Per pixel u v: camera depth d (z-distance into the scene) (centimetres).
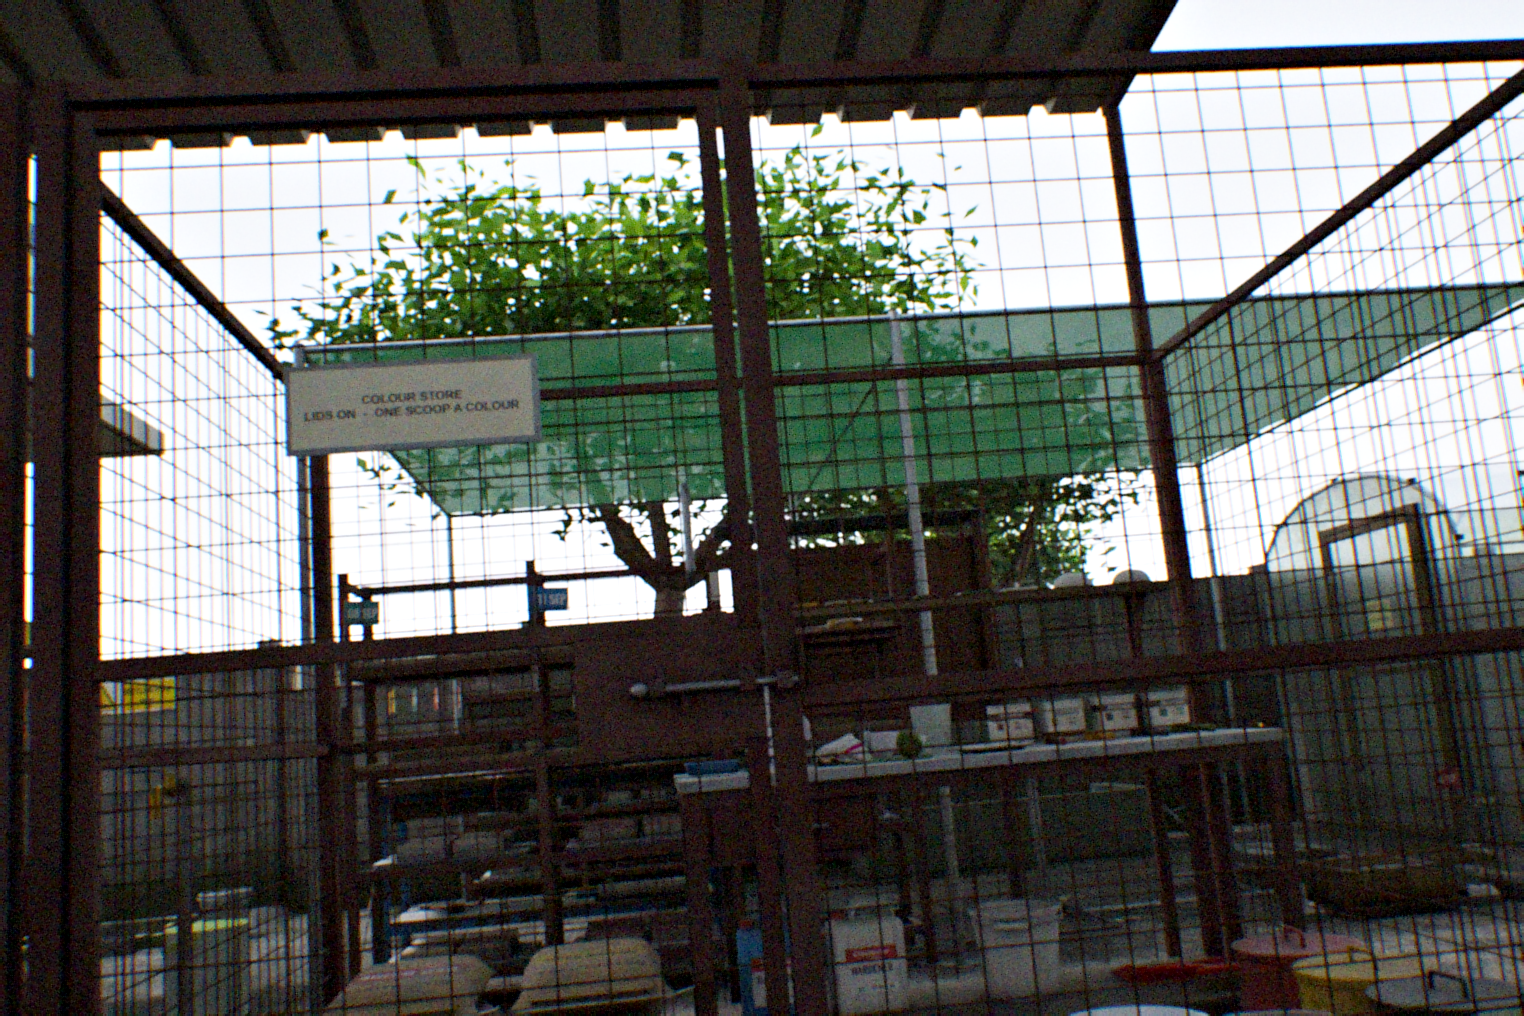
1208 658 204.9
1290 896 331.1
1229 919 389.4
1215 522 210.2
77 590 192.0
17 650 190.8
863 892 755.1
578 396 400.7
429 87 209.6
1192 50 223.0
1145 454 908.5
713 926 547.8
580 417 659.7
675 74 213.6
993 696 395.6
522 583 574.8
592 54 395.6
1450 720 756.4
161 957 733.5
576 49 392.6
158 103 207.0
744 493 203.1
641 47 394.6
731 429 204.7
